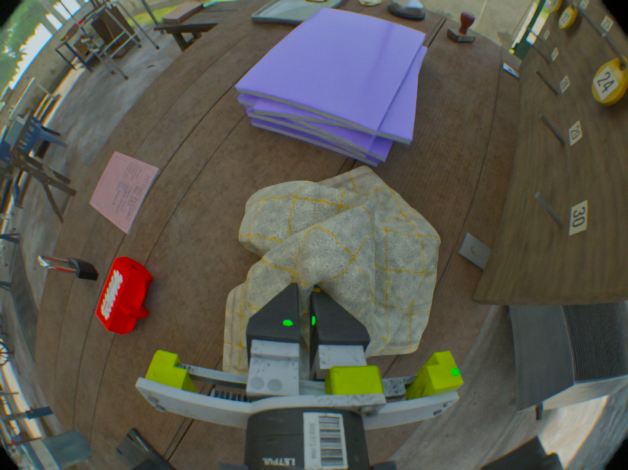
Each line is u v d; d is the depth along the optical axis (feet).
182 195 0.950
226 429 0.725
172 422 0.739
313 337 0.446
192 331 0.824
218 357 0.796
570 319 1.517
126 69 5.284
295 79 0.774
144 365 0.806
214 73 1.114
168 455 0.693
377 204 0.828
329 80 0.759
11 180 5.827
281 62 0.805
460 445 2.423
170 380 0.304
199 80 1.116
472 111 0.919
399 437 0.664
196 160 0.982
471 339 0.721
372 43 0.798
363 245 0.558
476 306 0.746
